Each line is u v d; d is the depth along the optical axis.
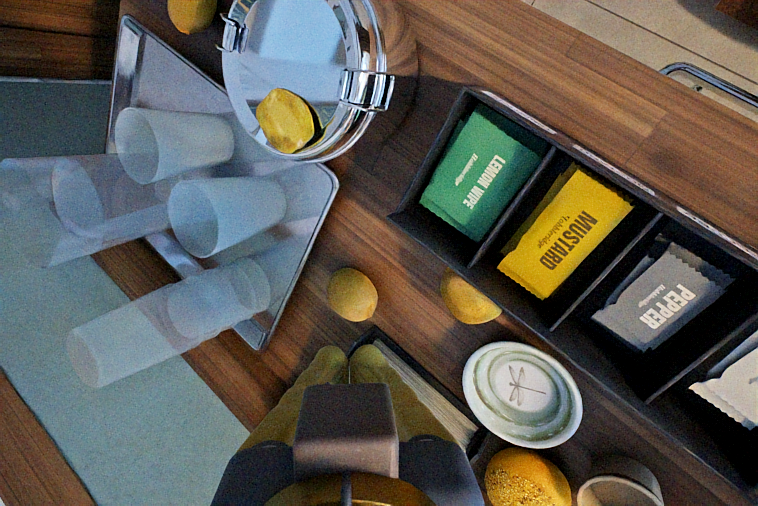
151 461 0.445
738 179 0.268
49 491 0.388
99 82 1.001
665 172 0.287
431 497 0.136
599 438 0.358
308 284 0.492
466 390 0.387
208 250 0.573
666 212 0.250
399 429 0.204
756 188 0.265
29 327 0.499
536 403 0.370
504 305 0.307
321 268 0.475
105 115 0.902
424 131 0.370
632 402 0.280
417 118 0.370
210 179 0.534
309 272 0.486
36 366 0.470
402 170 0.391
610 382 0.287
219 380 0.526
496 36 0.321
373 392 0.155
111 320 0.548
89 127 0.846
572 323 0.328
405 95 0.346
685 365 0.268
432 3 0.339
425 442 0.161
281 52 0.324
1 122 0.751
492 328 0.384
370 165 0.407
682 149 0.279
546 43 0.305
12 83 0.853
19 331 0.491
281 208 0.482
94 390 0.475
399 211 0.349
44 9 0.833
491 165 0.309
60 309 0.531
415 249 0.405
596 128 0.302
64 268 0.578
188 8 0.428
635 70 0.282
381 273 0.433
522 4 0.307
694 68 0.351
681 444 0.267
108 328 0.538
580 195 0.281
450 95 0.350
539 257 0.305
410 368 0.435
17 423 0.417
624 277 0.296
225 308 0.572
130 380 0.500
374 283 0.441
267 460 0.152
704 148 0.273
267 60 0.333
